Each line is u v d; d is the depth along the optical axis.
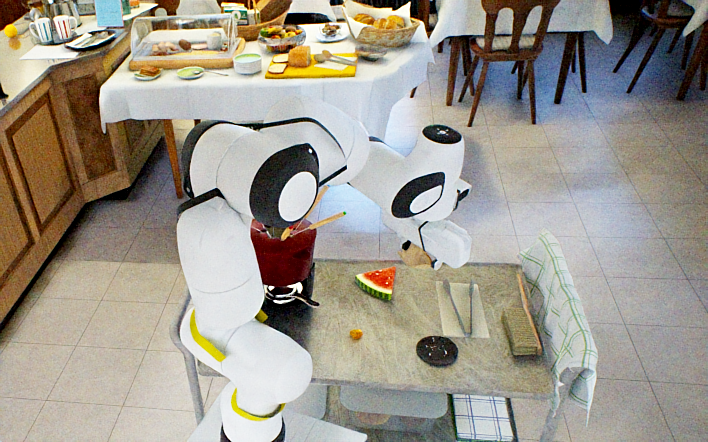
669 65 4.749
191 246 0.878
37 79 3.108
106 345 2.898
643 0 4.934
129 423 2.522
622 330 2.680
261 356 1.010
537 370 1.411
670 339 2.616
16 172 3.009
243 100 3.265
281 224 0.851
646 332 2.659
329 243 3.373
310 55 3.320
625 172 3.652
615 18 5.655
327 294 1.683
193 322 1.048
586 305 2.819
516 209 3.460
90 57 3.325
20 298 3.198
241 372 1.030
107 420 2.545
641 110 4.235
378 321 1.582
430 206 1.169
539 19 4.048
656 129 4.013
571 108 4.357
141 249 3.492
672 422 2.302
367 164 1.174
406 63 3.233
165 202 3.873
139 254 3.455
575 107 4.363
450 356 1.449
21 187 3.057
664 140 3.896
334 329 1.574
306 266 1.535
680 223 3.226
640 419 2.323
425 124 4.374
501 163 3.862
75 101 3.427
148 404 2.592
